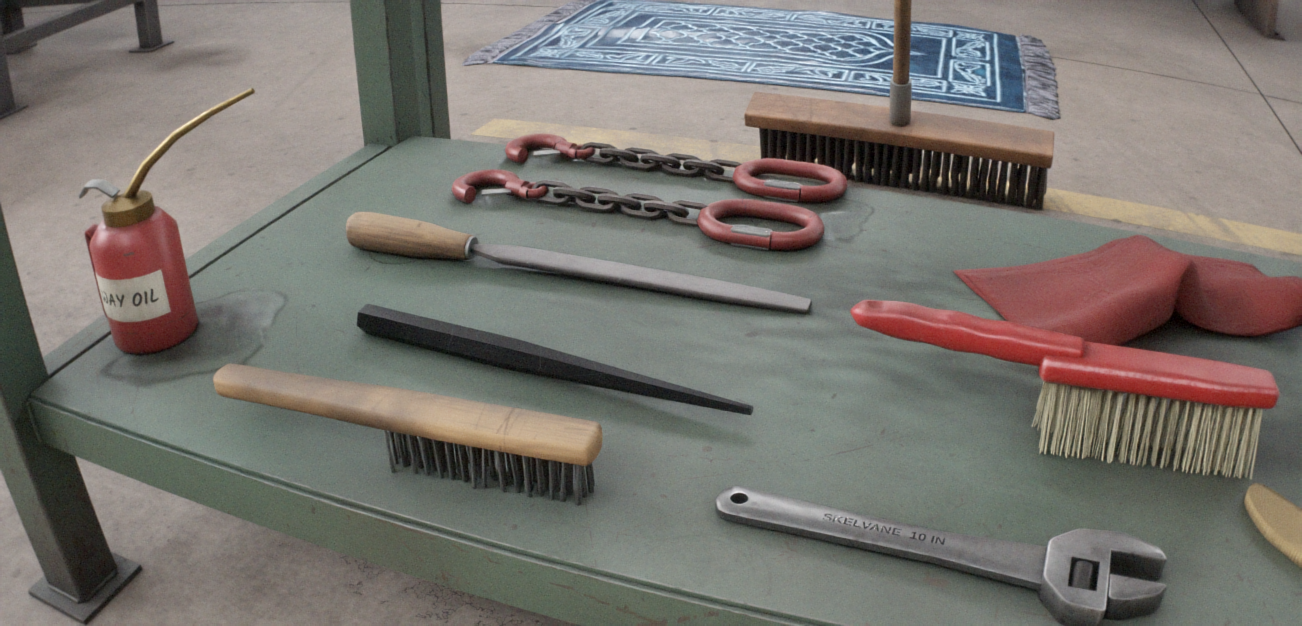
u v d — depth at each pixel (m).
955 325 0.610
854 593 0.516
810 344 0.735
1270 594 0.489
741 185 0.975
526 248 0.845
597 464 0.616
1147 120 1.868
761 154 1.573
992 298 0.785
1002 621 0.492
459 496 0.589
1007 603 0.503
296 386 0.609
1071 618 0.481
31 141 1.885
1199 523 0.547
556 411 0.665
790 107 1.525
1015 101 1.913
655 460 0.619
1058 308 0.761
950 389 0.681
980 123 1.452
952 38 2.349
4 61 2.049
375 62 1.088
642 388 0.665
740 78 2.012
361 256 0.870
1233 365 0.586
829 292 0.803
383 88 1.100
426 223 0.859
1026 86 2.026
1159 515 0.556
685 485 0.598
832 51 2.203
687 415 0.660
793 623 0.505
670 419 0.656
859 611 0.505
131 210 0.691
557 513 0.577
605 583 0.536
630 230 0.907
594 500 0.587
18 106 2.124
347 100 1.968
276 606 0.778
